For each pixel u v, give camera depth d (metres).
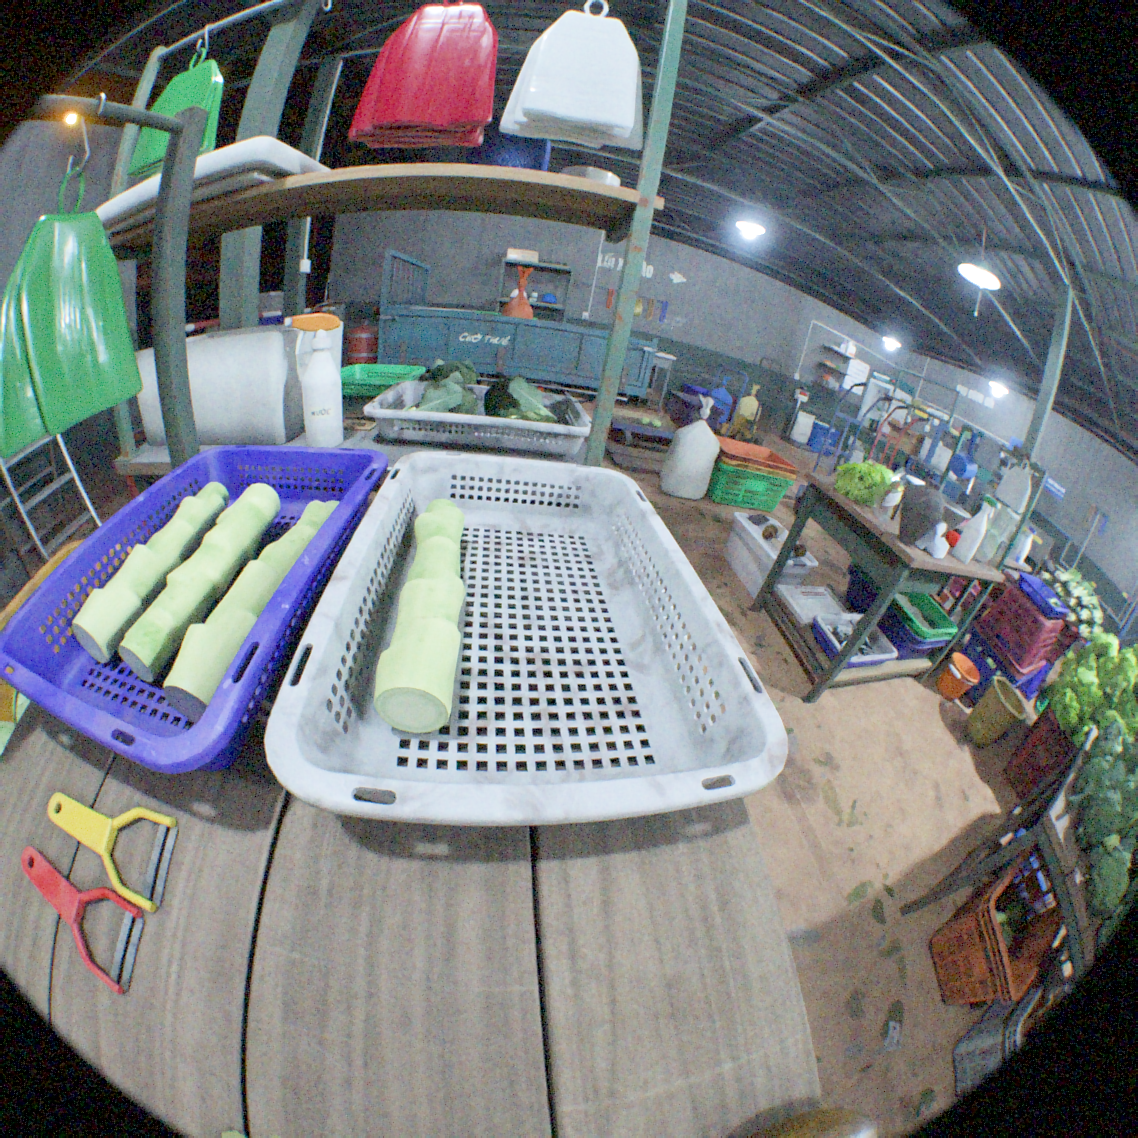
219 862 0.135
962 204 1.078
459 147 3.088
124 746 0.109
